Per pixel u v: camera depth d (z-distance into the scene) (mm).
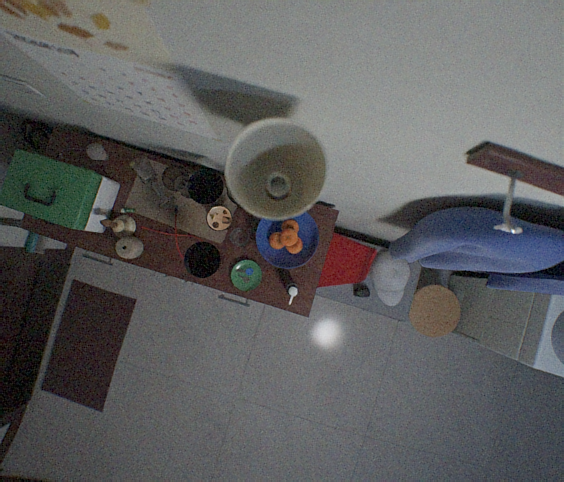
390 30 344
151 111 849
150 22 454
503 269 827
